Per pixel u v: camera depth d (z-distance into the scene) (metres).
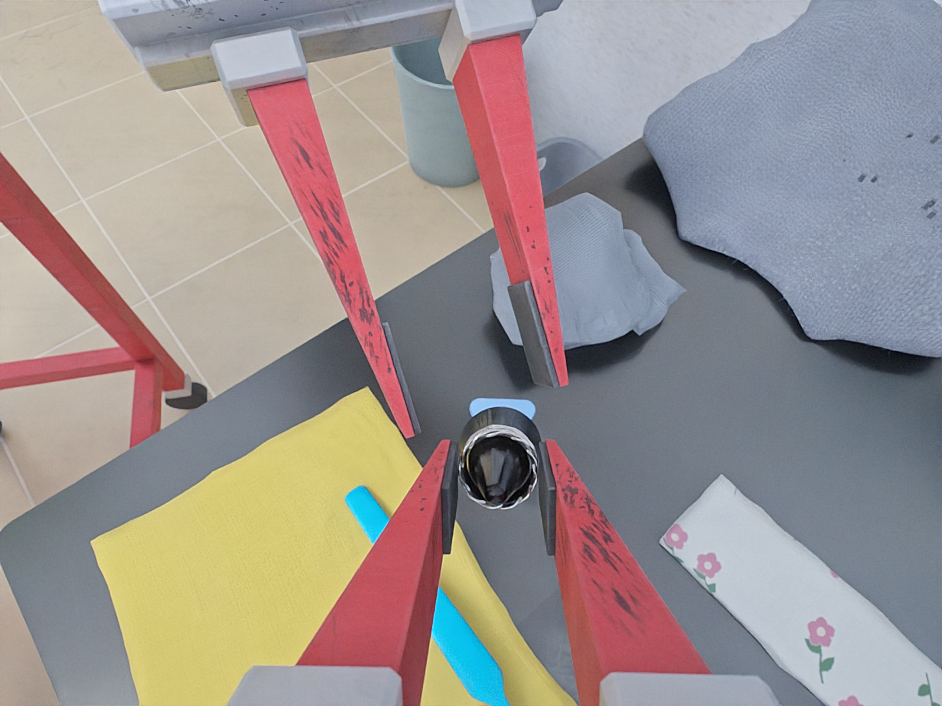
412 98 1.192
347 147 1.445
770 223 0.396
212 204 1.341
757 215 0.401
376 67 1.594
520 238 0.165
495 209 0.179
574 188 0.430
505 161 0.163
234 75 0.144
